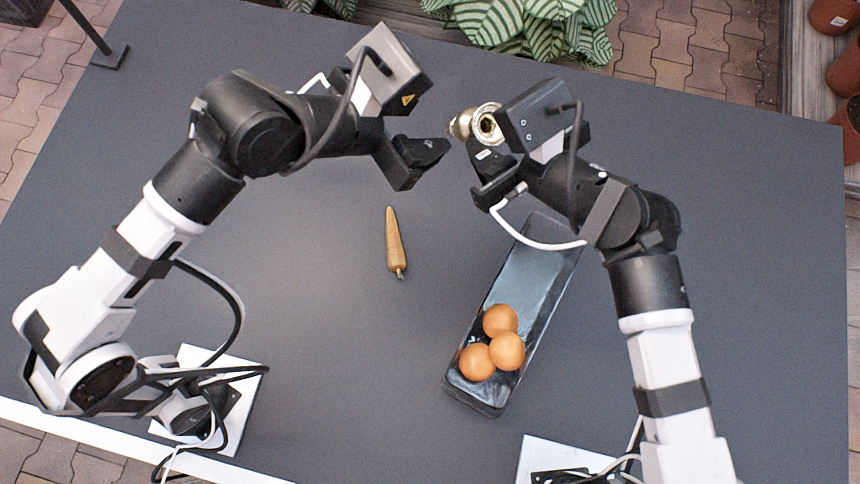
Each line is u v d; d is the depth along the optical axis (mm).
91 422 832
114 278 422
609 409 838
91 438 827
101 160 988
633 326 425
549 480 753
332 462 813
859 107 1686
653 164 983
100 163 986
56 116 1975
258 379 845
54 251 928
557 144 510
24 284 908
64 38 2097
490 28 1437
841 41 1984
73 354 425
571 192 446
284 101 428
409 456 815
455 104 1027
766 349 869
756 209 953
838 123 1697
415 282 908
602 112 1021
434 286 906
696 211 951
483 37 1453
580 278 910
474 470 809
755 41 2086
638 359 429
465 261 921
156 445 823
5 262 921
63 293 428
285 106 456
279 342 874
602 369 859
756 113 1020
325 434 826
